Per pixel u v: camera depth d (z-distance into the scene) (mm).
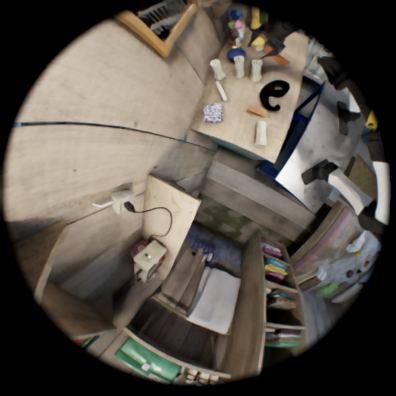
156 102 282
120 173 306
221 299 654
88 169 199
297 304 420
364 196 107
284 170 457
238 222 1442
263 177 1166
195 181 1105
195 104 465
